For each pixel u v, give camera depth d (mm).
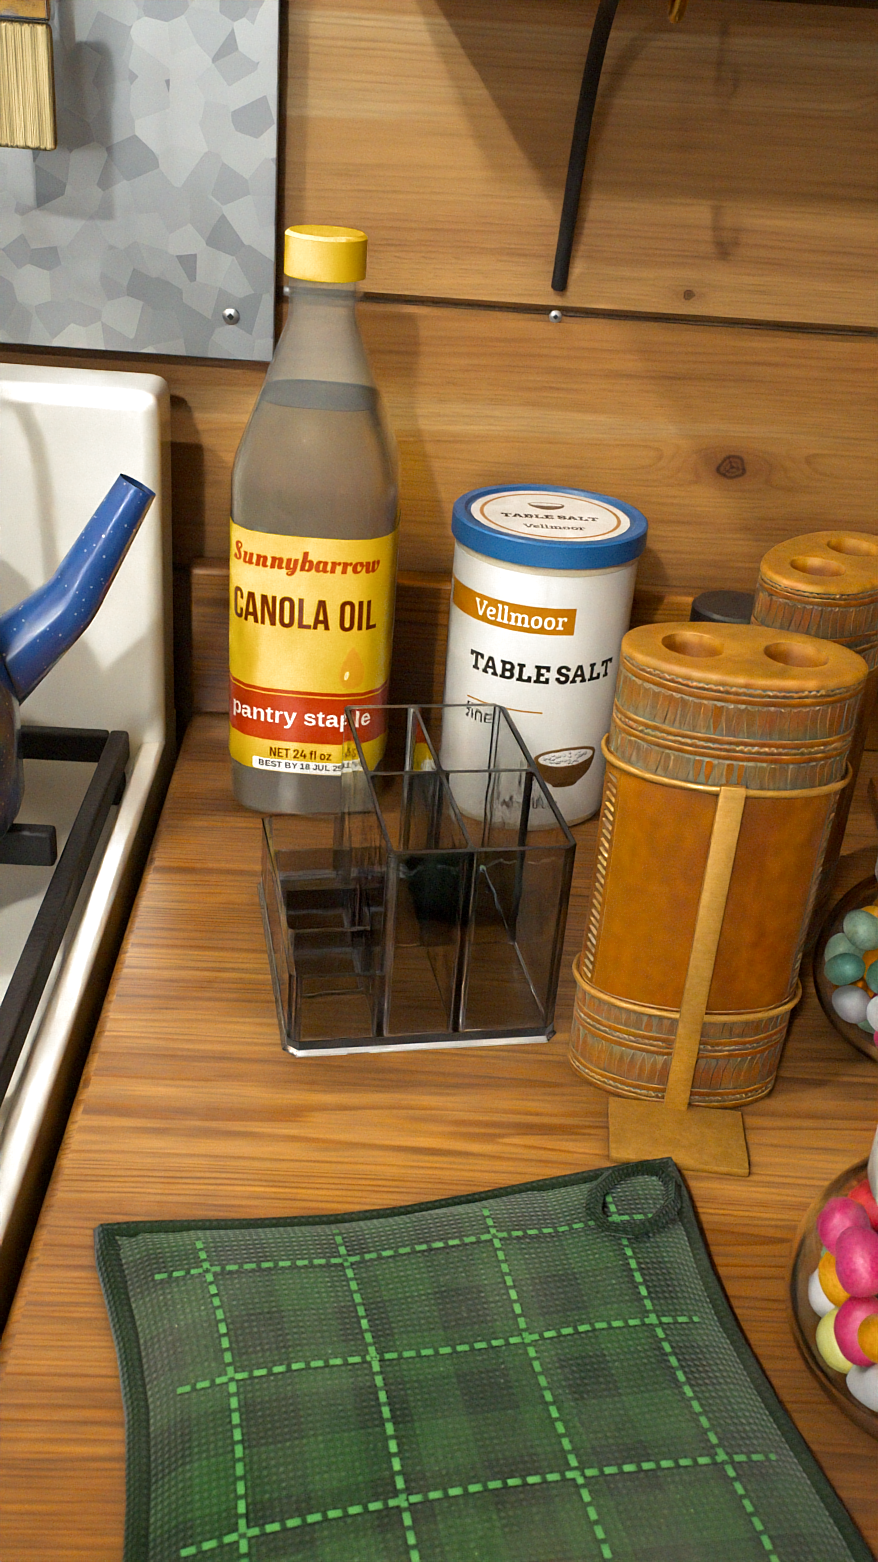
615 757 484
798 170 686
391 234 695
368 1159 498
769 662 466
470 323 714
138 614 708
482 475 749
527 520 660
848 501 758
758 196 691
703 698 460
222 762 738
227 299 695
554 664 659
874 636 557
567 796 694
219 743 756
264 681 660
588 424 738
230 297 694
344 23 655
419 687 778
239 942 603
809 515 761
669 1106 526
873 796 740
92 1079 523
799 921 503
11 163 666
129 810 680
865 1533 389
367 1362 406
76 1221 464
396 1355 408
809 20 658
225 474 746
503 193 688
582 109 633
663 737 470
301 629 647
